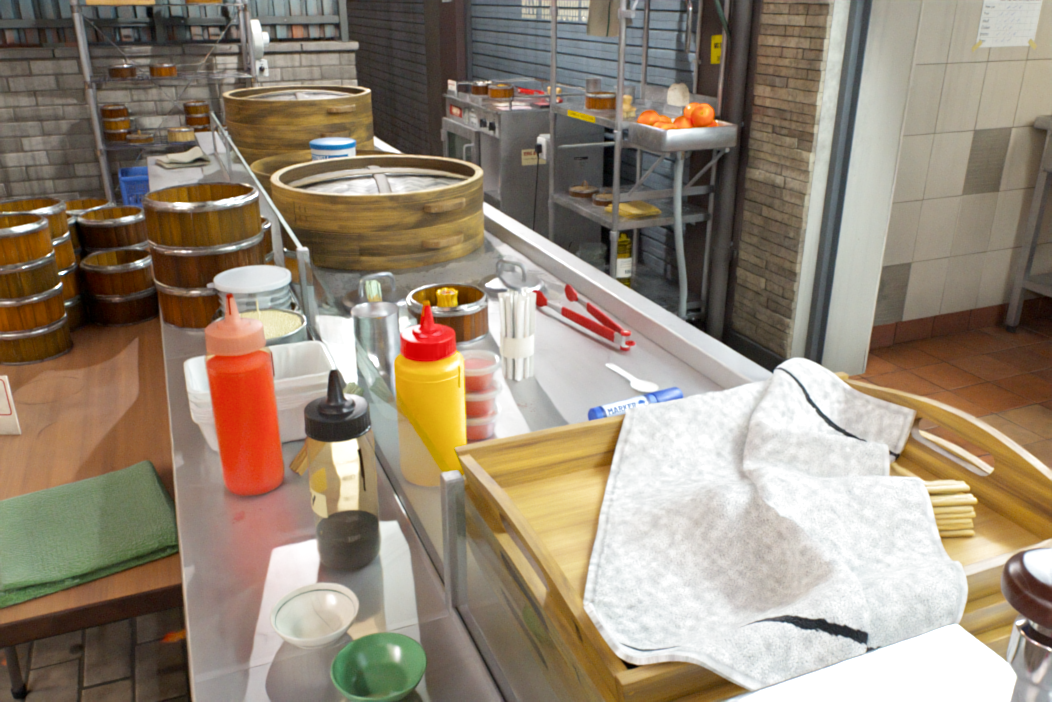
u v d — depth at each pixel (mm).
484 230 2017
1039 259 3782
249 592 802
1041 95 3446
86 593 927
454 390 937
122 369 1480
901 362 3458
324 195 1684
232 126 2632
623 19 2992
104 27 4572
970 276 3655
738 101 3132
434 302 1452
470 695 684
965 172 3437
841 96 2841
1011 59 3322
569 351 1337
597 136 4098
